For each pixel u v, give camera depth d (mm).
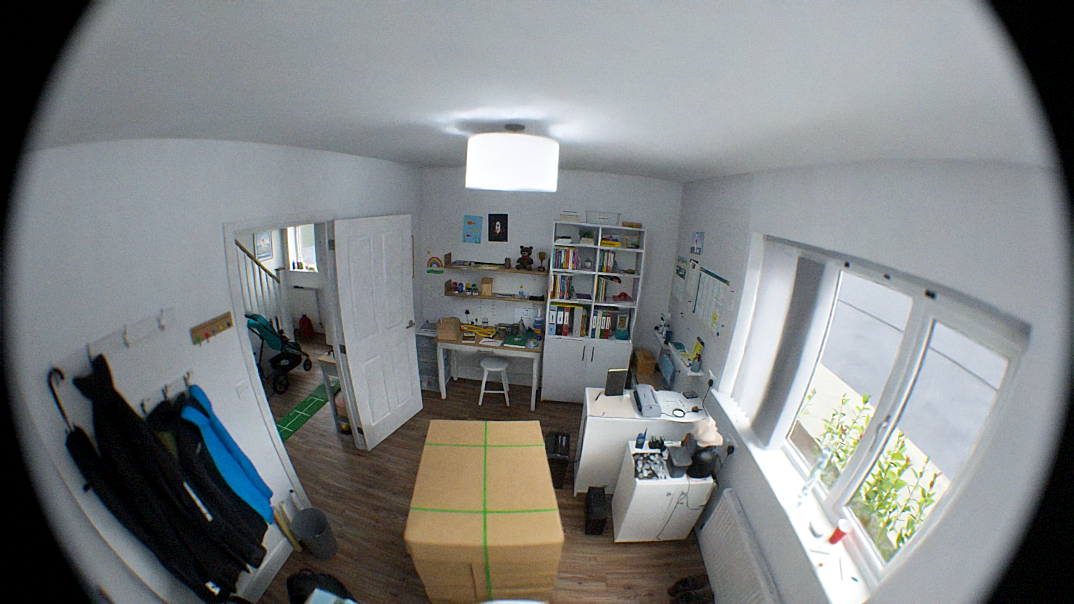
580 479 2271
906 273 680
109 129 290
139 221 602
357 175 2219
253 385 1339
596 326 3372
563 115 1205
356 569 1427
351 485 2121
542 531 1193
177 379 830
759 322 1794
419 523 1159
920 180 525
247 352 1307
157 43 172
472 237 3523
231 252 1164
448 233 3535
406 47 573
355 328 2331
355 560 1491
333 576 1104
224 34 282
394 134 1548
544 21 488
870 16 176
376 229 2379
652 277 3464
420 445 2745
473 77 805
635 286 3355
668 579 1530
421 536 1095
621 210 3303
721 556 1362
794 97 573
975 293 334
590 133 1496
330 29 420
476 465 1565
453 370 3904
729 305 2083
